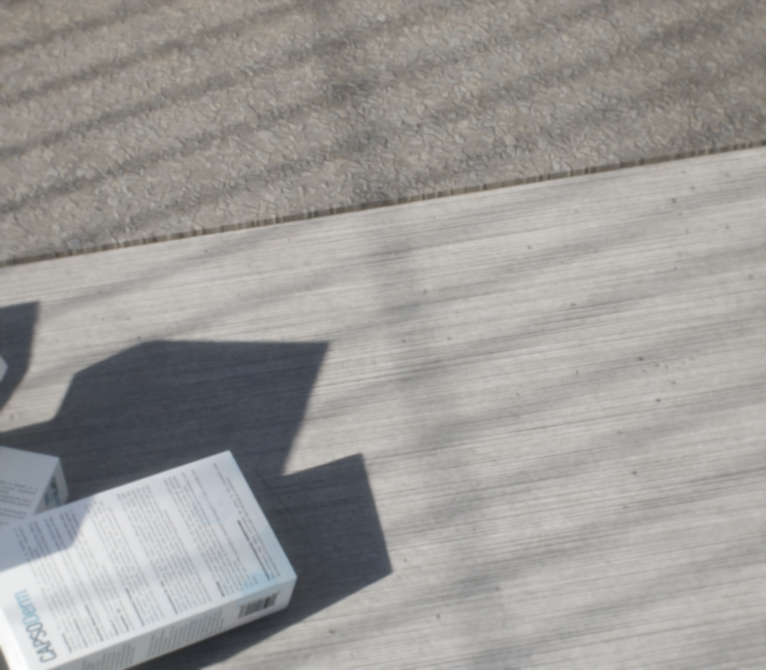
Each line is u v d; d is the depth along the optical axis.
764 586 1.069
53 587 1.011
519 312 1.200
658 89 1.322
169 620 1.013
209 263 1.234
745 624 1.055
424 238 1.242
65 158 1.298
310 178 1.279
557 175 1.277
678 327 1.188
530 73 1.336
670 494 1.110
